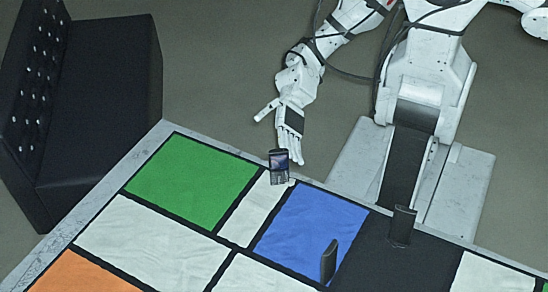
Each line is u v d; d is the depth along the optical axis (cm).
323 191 132.8
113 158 198.9
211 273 118.4
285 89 141.0
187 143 145.2
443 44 121.0
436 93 136.9
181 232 125.9
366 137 197.2
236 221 127.5
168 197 133.0
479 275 116.1
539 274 115.9
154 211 130.2
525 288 113.7
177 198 132.7
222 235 125.0
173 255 121.8
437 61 125.5
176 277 118.0
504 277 115.6
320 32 148.5
